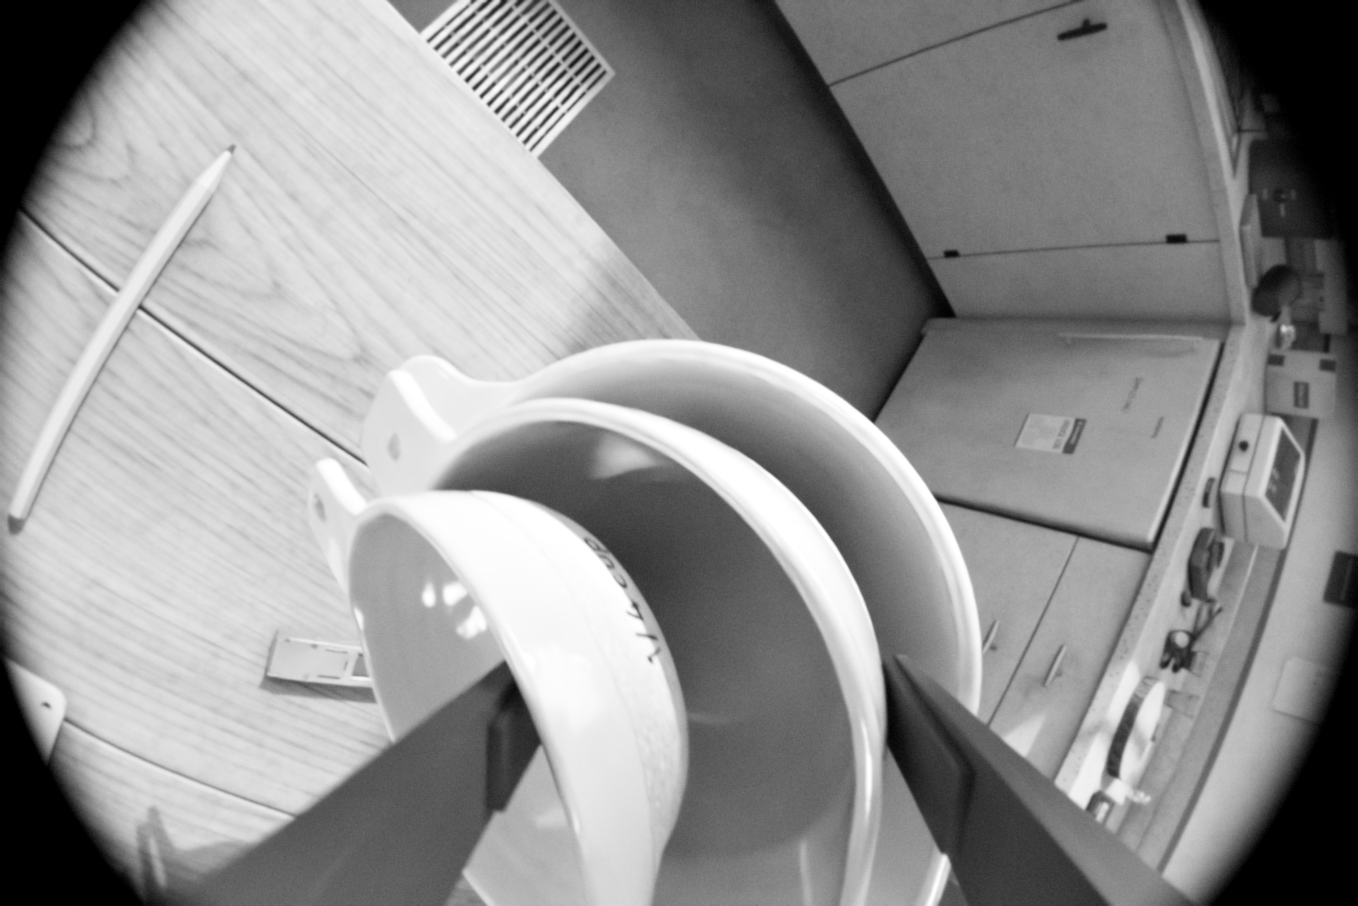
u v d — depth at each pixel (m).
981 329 1.803
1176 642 1.204
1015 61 1.117
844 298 1.739
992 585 1.335
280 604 0.247
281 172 0.222
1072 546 1.267
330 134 0.229
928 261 1.762
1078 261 1.437
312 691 0.259
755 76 1.441
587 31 1.188
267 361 0.231
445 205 0.260
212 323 0.218
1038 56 1.080
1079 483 1.314
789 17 1.328
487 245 0.273
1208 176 1.034
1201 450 1.167
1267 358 1.461
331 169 0.232
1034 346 1.613
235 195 0.214
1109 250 1.353
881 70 1.317
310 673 0.250
